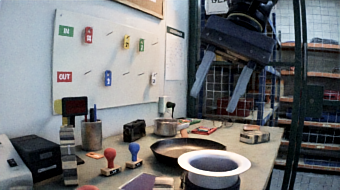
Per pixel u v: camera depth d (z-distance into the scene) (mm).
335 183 2180
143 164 619
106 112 880
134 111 1033
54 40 632
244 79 334
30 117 596
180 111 1422
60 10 632
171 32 1248
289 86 3026
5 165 395
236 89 335
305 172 2622
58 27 637
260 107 1352
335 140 2473
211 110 1777
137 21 991
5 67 508
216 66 1809
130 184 468
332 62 2674
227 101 1524
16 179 387
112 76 875
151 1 1047
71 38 688
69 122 563
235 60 365
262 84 1334
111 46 854
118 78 906
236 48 330
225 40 334
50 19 618
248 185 493
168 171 576
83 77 751
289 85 3025
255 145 821
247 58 334
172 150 731
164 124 927
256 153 727
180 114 1425
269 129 1103
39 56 605
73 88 718
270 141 875
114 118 922
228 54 356
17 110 555
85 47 744
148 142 842
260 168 595
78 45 717
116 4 864
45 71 630
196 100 1620
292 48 2940
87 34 725
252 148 784
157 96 1163
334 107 2716
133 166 578
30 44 571
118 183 492
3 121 515
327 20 2629
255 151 749
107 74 851
